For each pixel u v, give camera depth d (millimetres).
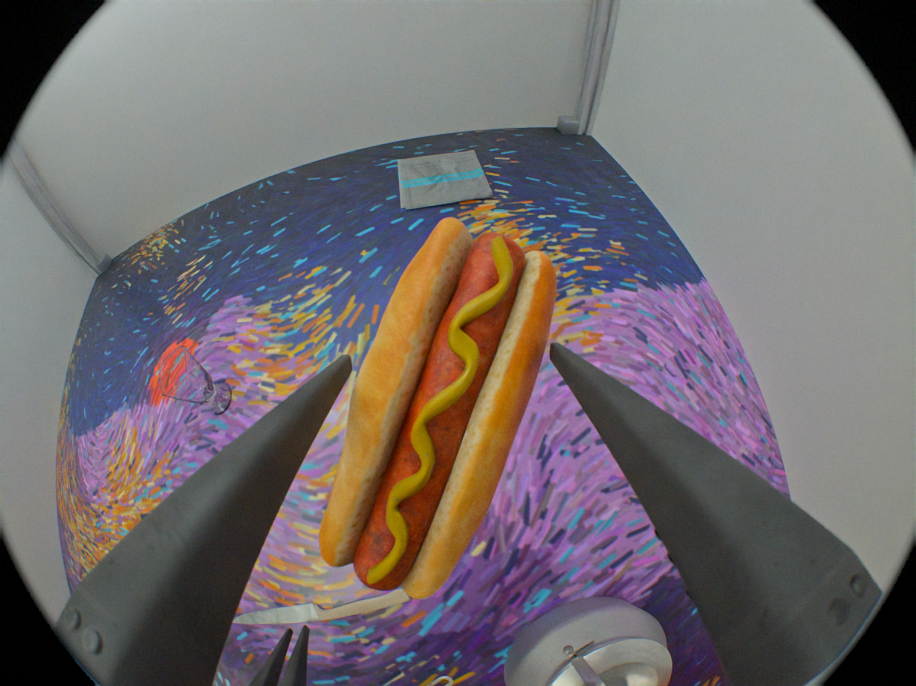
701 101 301
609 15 348
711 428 335
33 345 258
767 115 200
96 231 439
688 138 367
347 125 548
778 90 159
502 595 269
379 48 412
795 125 165
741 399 349
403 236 477
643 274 442
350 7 317
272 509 57
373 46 405
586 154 591
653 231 486
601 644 173
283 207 531
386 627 251
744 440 322
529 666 188
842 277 176
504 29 412
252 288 445
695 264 455
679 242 477
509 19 391
